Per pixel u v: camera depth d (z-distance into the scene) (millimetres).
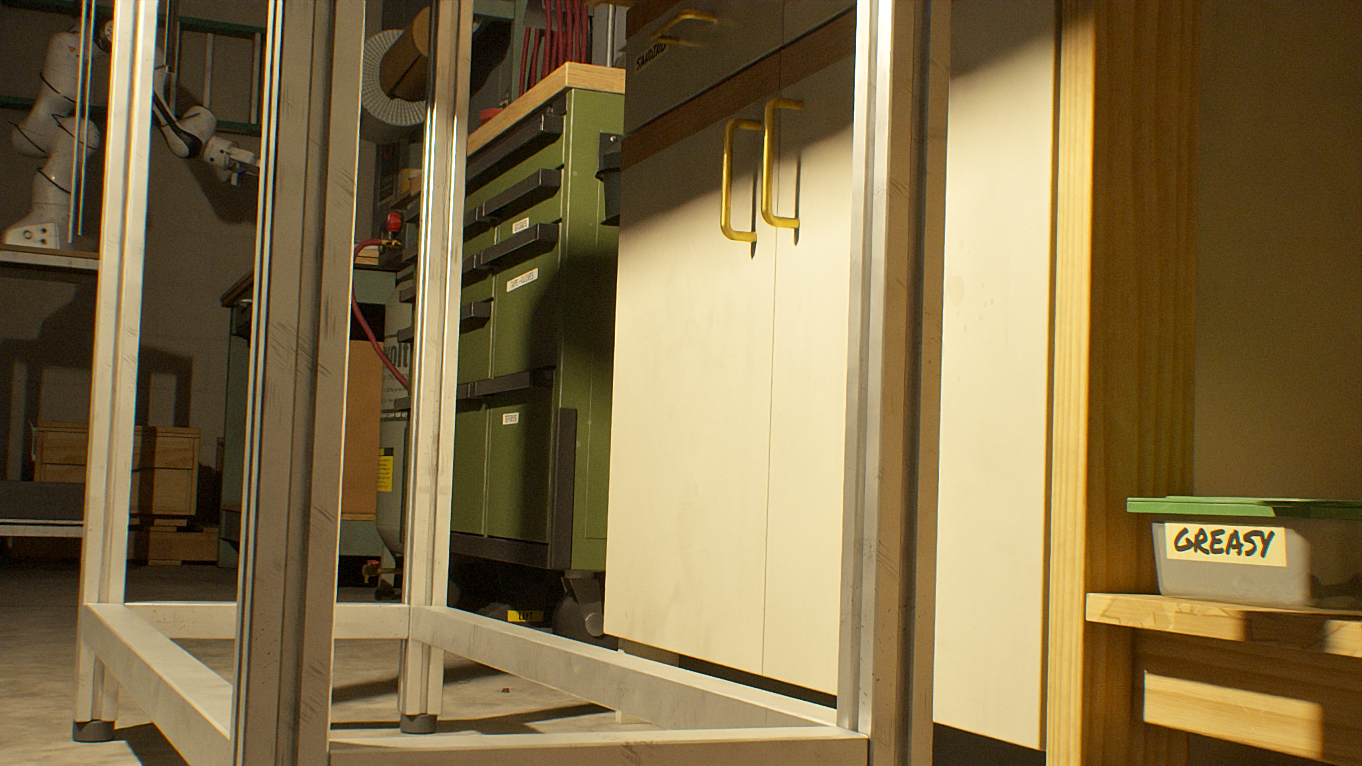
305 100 774
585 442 2504
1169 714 1027
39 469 5018
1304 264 1188
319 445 769
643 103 1879
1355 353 1202
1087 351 1064
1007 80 1170
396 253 3721
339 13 782
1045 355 1107
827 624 1380
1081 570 1056
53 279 4616
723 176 1553
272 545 758
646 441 1806
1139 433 1075
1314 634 866
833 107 1426
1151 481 1077
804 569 1426
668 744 837
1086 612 1051
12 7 6010
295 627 768
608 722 1900
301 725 760
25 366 5982
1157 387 1082
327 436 771
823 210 1432
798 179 1483
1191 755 1131
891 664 890
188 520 6051
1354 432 1198
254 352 785
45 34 6062
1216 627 937
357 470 4148
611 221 2184
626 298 1894
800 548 1436
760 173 1562
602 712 1986
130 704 1904
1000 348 1158
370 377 4108
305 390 775
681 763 839
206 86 6231
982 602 1161
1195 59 1107
